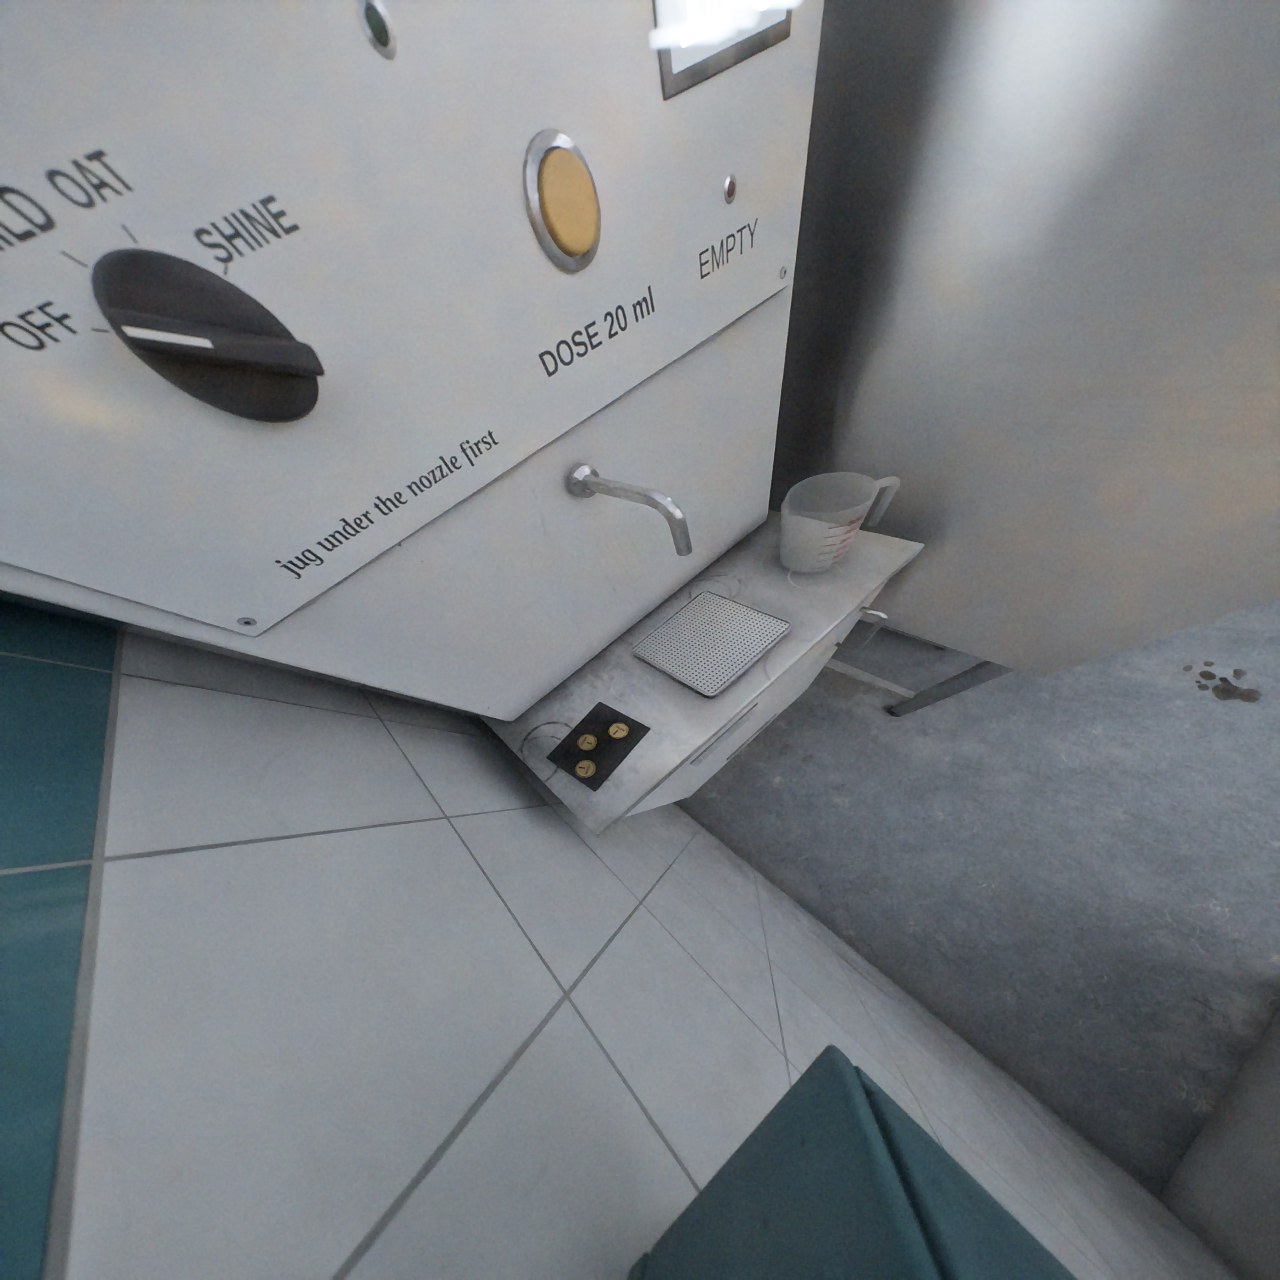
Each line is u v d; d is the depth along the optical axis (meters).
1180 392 0.272
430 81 0.126
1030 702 1.045
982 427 0.361
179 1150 0.101
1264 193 0.198
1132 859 0.824
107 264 0.105
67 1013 0.110
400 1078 0.144
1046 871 0.851
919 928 0.859
